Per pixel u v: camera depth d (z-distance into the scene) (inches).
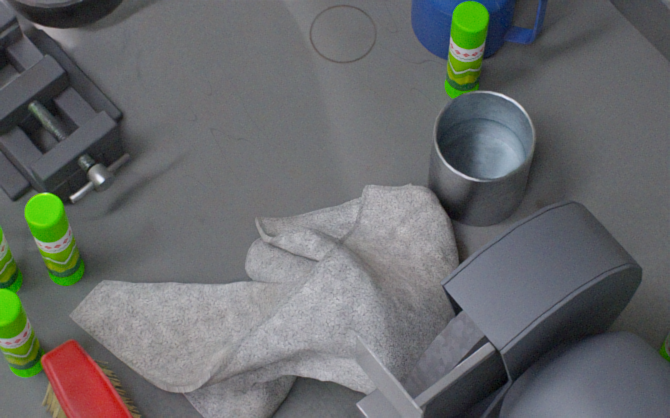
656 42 49.15
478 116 46.65
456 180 44.72
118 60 49.26
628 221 47.02
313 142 48.09
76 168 46.24
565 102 48.67
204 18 49.89
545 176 47.63
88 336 45.49
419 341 42.47
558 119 48.43
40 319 45.71
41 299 45.96
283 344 41.20
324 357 41.92
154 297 45.28
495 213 46.24
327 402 44.69
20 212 47.11
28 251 46.59
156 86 48.88
